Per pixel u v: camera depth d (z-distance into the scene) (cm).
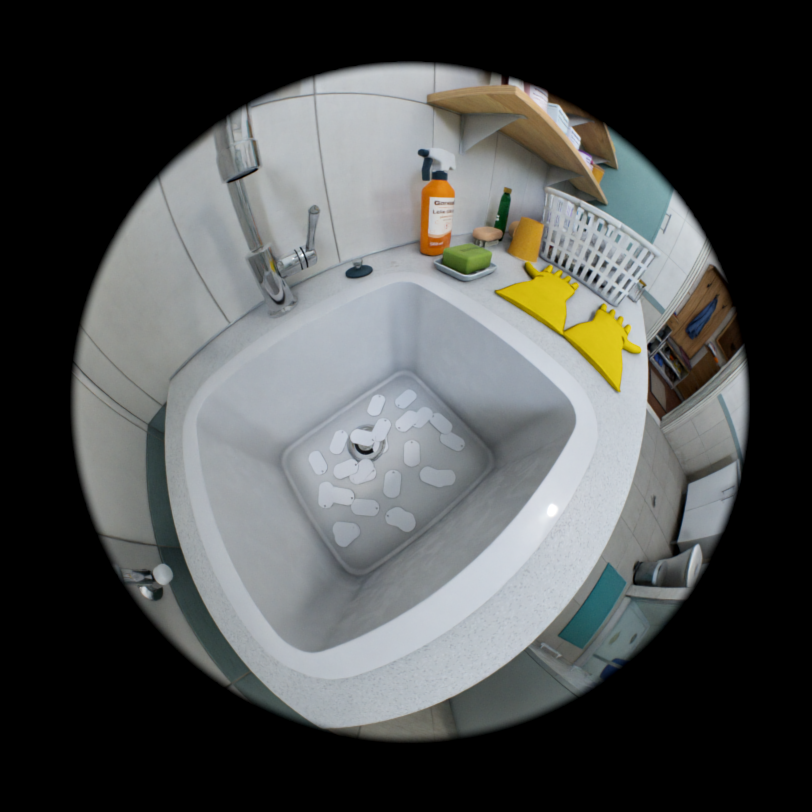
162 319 15.1
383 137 15.5
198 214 9.6
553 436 20.3
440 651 8.0
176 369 22.1
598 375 21.1
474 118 12.7
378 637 8.3
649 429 106.8
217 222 13.1
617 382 19.8
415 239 40.7
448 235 33.4
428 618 9.3
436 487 33.7
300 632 8.9
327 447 37.1
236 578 9.3
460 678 5.9
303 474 34.3
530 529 12.4
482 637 8.5
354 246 33.6
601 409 18.5
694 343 81.1
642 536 63.8
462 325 26.2
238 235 17.4
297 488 32.9
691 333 79.8
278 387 27.0
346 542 28.5
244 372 21.4
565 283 31.3
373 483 34.0
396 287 29.2
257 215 17.1
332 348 29.7
